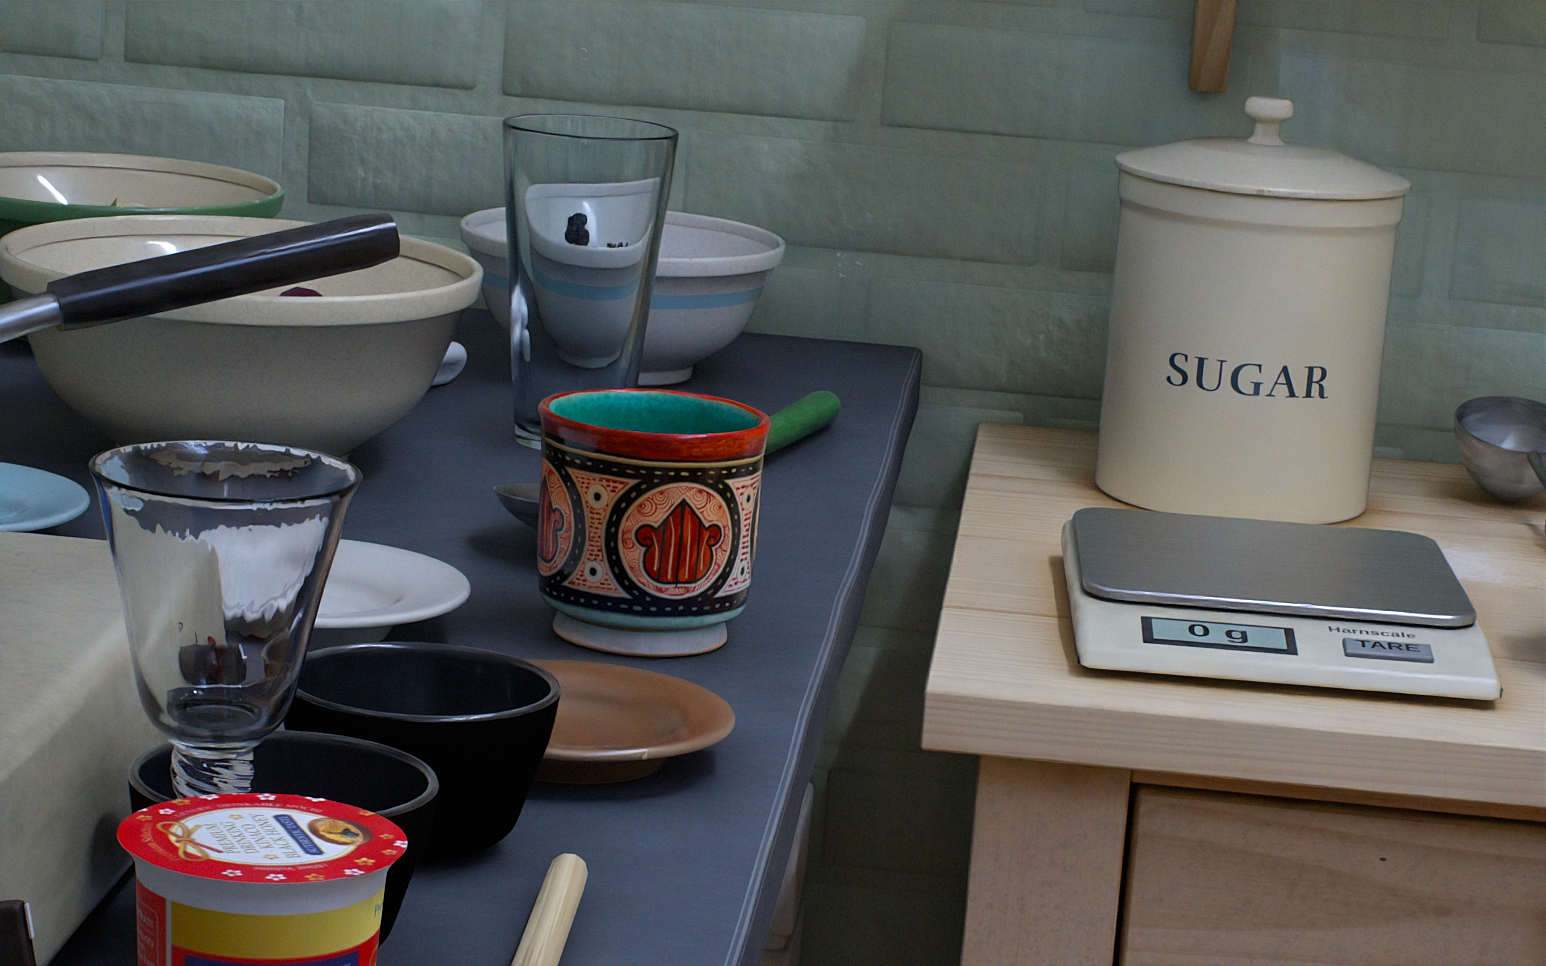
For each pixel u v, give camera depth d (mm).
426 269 1910
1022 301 2285
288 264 1288
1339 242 2041
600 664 1471
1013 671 1737
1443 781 1684
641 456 1531
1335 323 2052
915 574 2325
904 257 2288
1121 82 2253
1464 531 2094
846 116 2272
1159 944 1742
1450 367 2269
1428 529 2092
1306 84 2243
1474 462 2149
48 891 1124
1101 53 2251
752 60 2270
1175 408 2065
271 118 2303
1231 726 1688
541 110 2290
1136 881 1737
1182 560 1848
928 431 2306
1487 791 1683
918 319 2292
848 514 1842
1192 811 1728
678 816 1356
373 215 1306
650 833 1334
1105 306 2281
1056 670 1745
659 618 1549
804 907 2354
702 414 1612
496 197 2301
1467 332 2264
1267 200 2026
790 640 1604
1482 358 2266
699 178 2287
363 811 973
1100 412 2296
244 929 921
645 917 1247
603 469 1537
